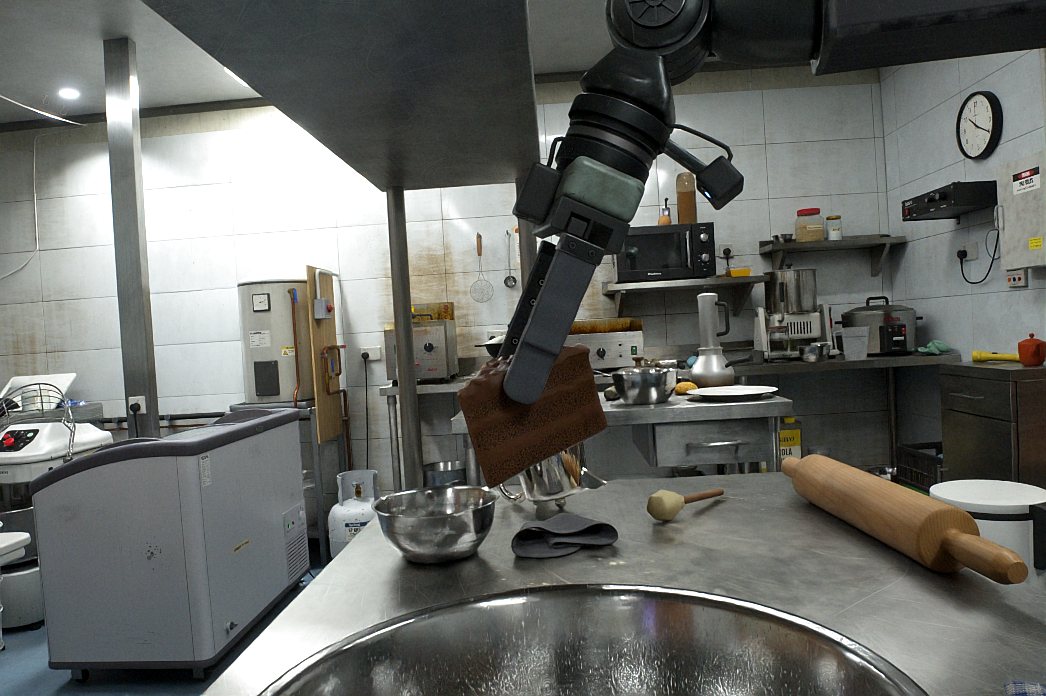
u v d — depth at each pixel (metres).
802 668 0.263
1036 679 0.393
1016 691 0.345
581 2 3.015
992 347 2.939
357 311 3.956
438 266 3.928
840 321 3.480
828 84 3.803
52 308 4.038
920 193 3.451
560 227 0.428
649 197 3.863
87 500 2.274
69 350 4.042
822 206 3.822
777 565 0.617
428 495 0.772
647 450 1.943
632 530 0.754
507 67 0.557
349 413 3.978
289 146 3.944
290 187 3.951
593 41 3.443
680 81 0.490
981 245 2.973
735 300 3.783
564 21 3.197
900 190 3.651
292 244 3.961
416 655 0.297
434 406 3.954
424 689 0.296
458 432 1.873
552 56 3.606
